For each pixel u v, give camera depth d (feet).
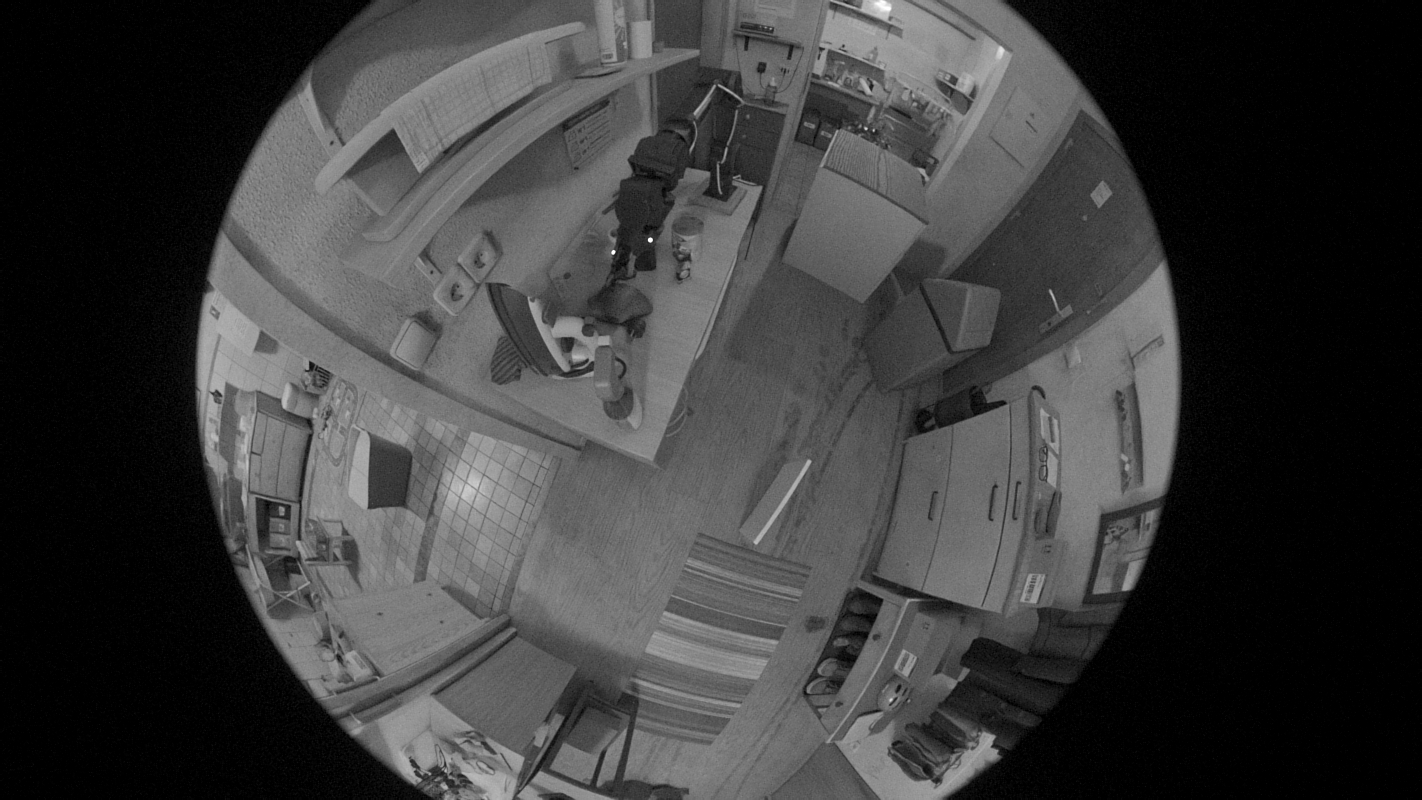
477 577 3.643
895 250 4.213
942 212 4.330
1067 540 1.000
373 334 0.948
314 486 3.497
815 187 4.099
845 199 3.982
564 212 2.194
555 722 2.570
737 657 3.391
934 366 3.702
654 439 1.835
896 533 3.750
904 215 3.552
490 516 4.079
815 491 4.425
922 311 3.601
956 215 4.157
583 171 2.144
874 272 4.906
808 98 7.303
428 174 0.642
